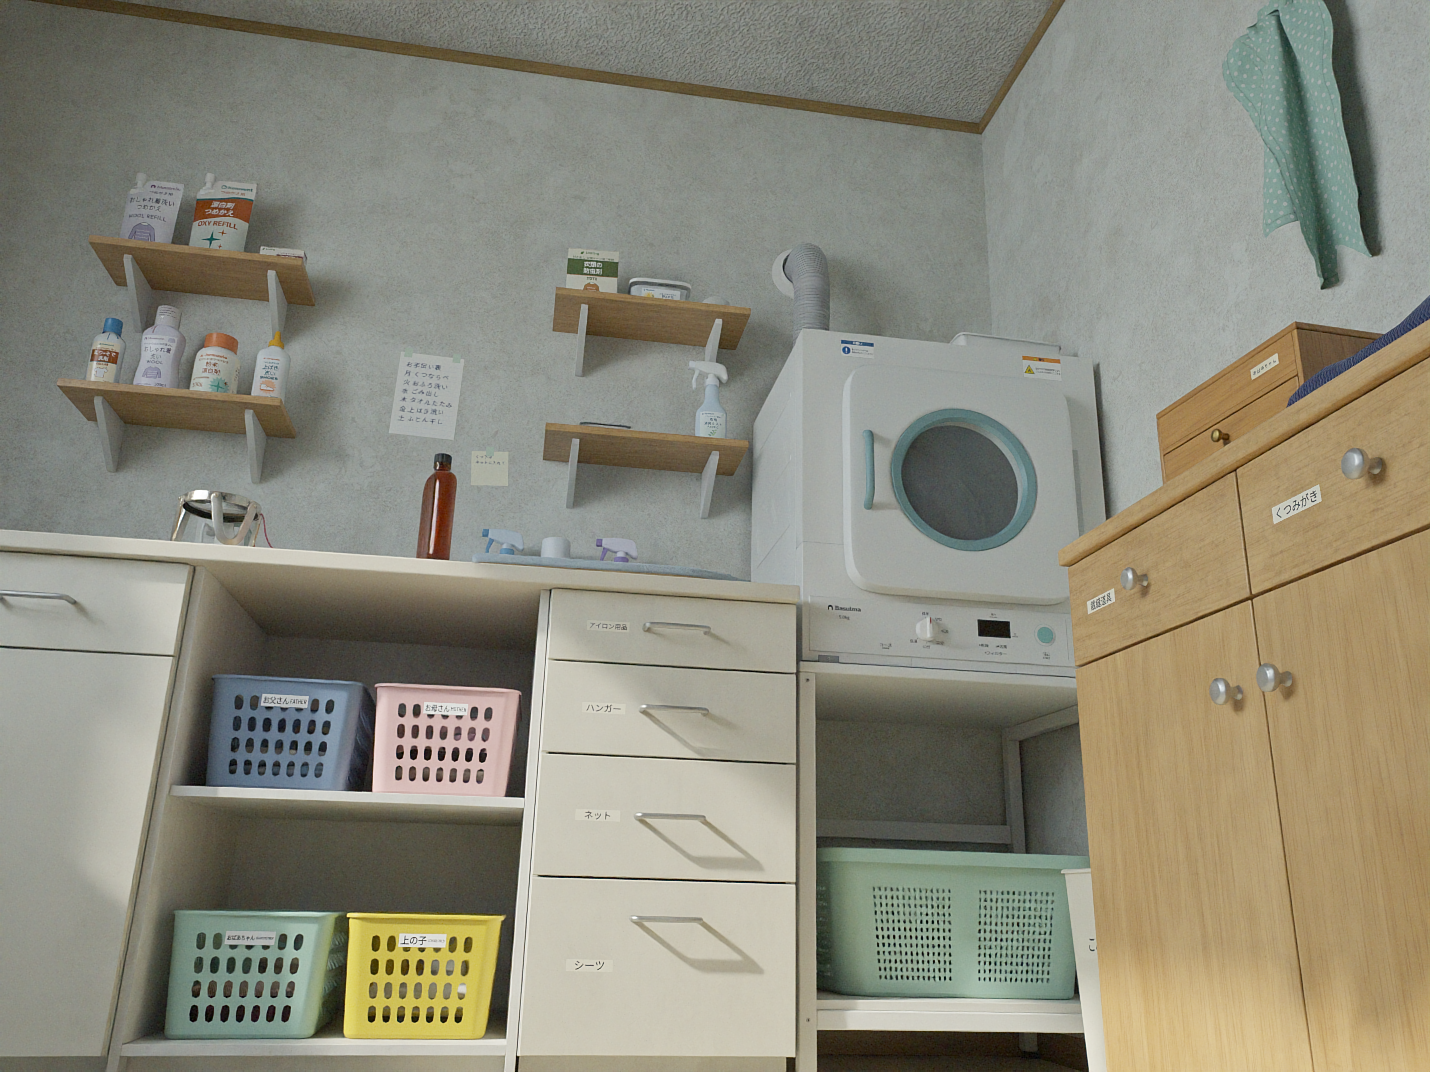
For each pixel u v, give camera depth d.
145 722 1.846
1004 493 2.632
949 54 2.971
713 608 2.067
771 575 2.444
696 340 2.842
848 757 2.620
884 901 2.058
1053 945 2.094
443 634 2.417
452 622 2.310
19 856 1.759
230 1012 1.813
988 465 2.635
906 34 2.907
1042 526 2.234
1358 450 1.066
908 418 2.255
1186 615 1.364
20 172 2.705
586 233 2.916
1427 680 0.998
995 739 2.694
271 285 2.586
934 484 2.759
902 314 3.004
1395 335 1.090
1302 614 1.162
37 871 1.757
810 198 3.065
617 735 1.969
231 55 2.894
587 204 2.942
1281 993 1.152
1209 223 2.070
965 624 2.190
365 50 2.966
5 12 2.823
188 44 2.883
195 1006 1.857
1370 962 1.039
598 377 2.800
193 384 2.491
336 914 1.890
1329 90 1.694
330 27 2.937
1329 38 1.714
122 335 2.628
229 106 2.850
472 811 2.045
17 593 1.836
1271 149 1.770
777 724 2.023
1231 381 1.502
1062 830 2.440
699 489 2.757
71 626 1.871
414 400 2.699
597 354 2.818
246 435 2.607
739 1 2.815
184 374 2.625
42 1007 1.705
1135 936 1.422
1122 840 1.468
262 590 2.102
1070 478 2.278
